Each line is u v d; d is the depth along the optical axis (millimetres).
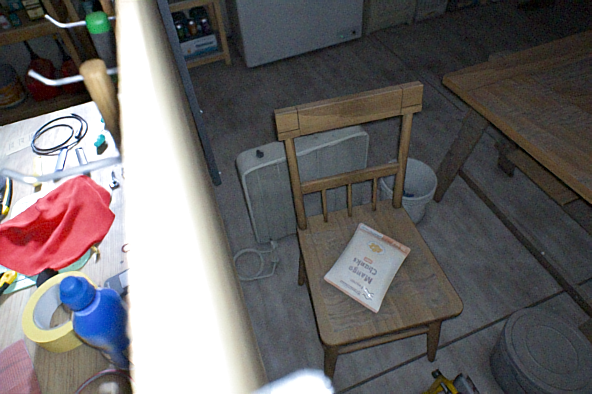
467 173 1618
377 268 1085
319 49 2903
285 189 1506
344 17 2756
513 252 1581
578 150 1022
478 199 1786
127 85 175
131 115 158
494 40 2754
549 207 1718
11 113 2515
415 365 1320
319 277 1125
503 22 2924
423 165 1689
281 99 2494
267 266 1643
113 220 800
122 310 516
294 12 2596
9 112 2526
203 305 134
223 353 148
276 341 1420
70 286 449
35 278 717
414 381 1286
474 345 1347
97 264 729
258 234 1638
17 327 654
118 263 726
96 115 1080
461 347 1346
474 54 2651
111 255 740
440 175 1755
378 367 1326
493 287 1486
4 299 695
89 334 484
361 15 2794
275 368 1355
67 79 388
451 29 2925
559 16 2907
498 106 1180
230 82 2697
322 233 1233
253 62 2740
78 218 804
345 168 1541
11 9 2404
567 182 984
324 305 1065
